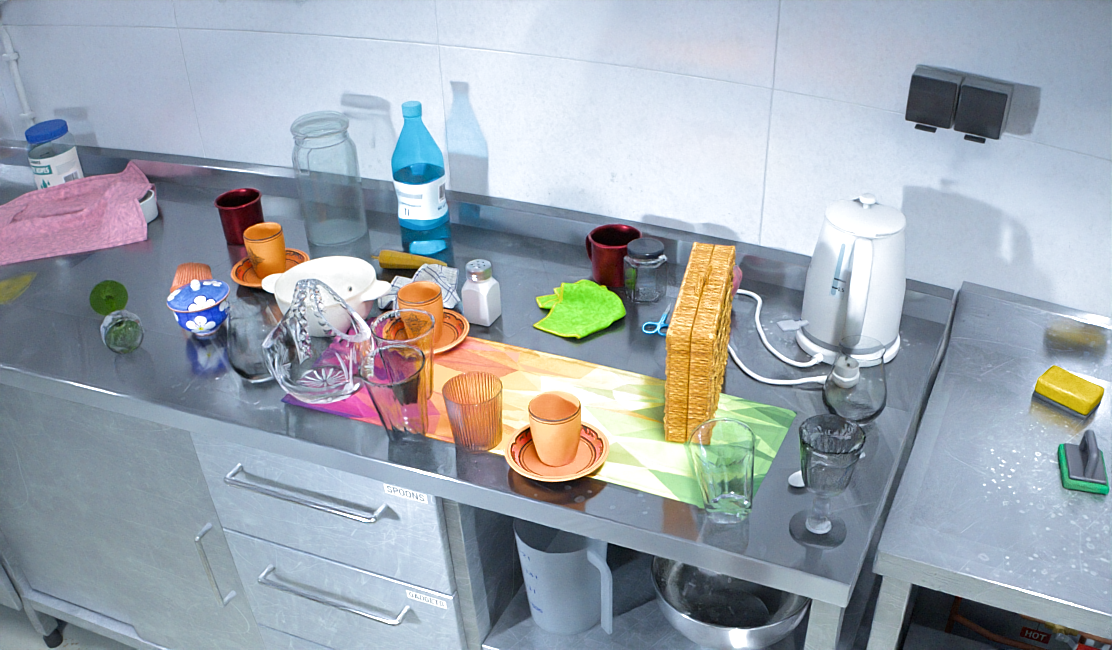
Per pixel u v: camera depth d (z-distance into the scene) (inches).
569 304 65.25
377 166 73.64
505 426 56.96
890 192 63.64
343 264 63.84
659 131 65.46
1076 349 65.76
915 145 60.93
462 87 67.10
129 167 78.35
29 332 62.57
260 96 71.91
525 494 53.31
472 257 70.12
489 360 61.34
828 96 60.42
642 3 59.54
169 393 58.13
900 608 57.16
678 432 56.01
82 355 60.74
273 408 57.40
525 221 71.88
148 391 58.22
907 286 66.81
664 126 65.10
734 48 60.00
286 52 68.63
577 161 68.78
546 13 61.67
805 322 62.57
